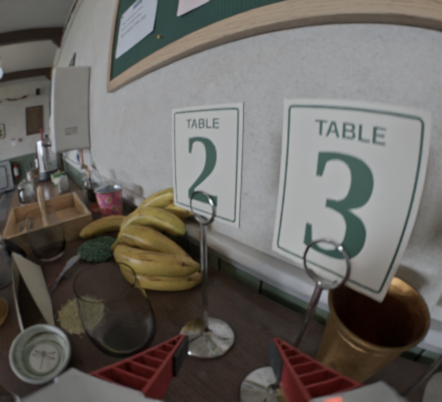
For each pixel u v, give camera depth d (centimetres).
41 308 21.8
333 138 9.0
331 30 17.7
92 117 86.5
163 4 33.9
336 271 10.2
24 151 426.7
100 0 67.0
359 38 15.9
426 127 5.5
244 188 33.7
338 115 8.5
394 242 7.5
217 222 40.0
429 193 15.5
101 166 86.3
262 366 20.3
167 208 42.9
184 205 20.0
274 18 19.8
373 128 7.4
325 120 9.1
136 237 34.0
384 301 17.2
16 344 14.9
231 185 15.9
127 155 62.4
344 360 12.9
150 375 6.6
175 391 16.9
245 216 34.9
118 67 54.4
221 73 31.0
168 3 32.8
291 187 11.6
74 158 142.5
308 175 10.6
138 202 57.0
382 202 7.8
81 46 96.8
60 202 62.1
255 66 26.6
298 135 10.5
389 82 15.6
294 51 22.0
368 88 17.6
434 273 15.7
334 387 5.4
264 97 27.2
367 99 18.1
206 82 33.6
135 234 34.2
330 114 8.8
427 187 15.6
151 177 54.0
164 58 36.3
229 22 24.3
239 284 35.2
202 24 28.8
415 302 13.6
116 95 61.5
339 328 13.2
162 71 41.4
